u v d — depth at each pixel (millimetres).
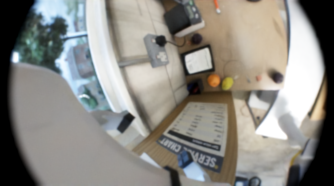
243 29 189
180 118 315
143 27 269
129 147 221
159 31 346
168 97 395
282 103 189
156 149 200
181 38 405
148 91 300
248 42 202
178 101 471
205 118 263
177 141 209
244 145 938
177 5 304
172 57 430
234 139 142
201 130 219
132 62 220
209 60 357
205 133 202
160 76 353
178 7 309
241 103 836
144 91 285
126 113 67
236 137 144
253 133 779
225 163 102
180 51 451
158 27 339
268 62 168
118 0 158
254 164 788
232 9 170
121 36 204
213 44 315
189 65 444
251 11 119
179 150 177
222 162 106
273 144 485
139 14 244
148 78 300
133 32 236
